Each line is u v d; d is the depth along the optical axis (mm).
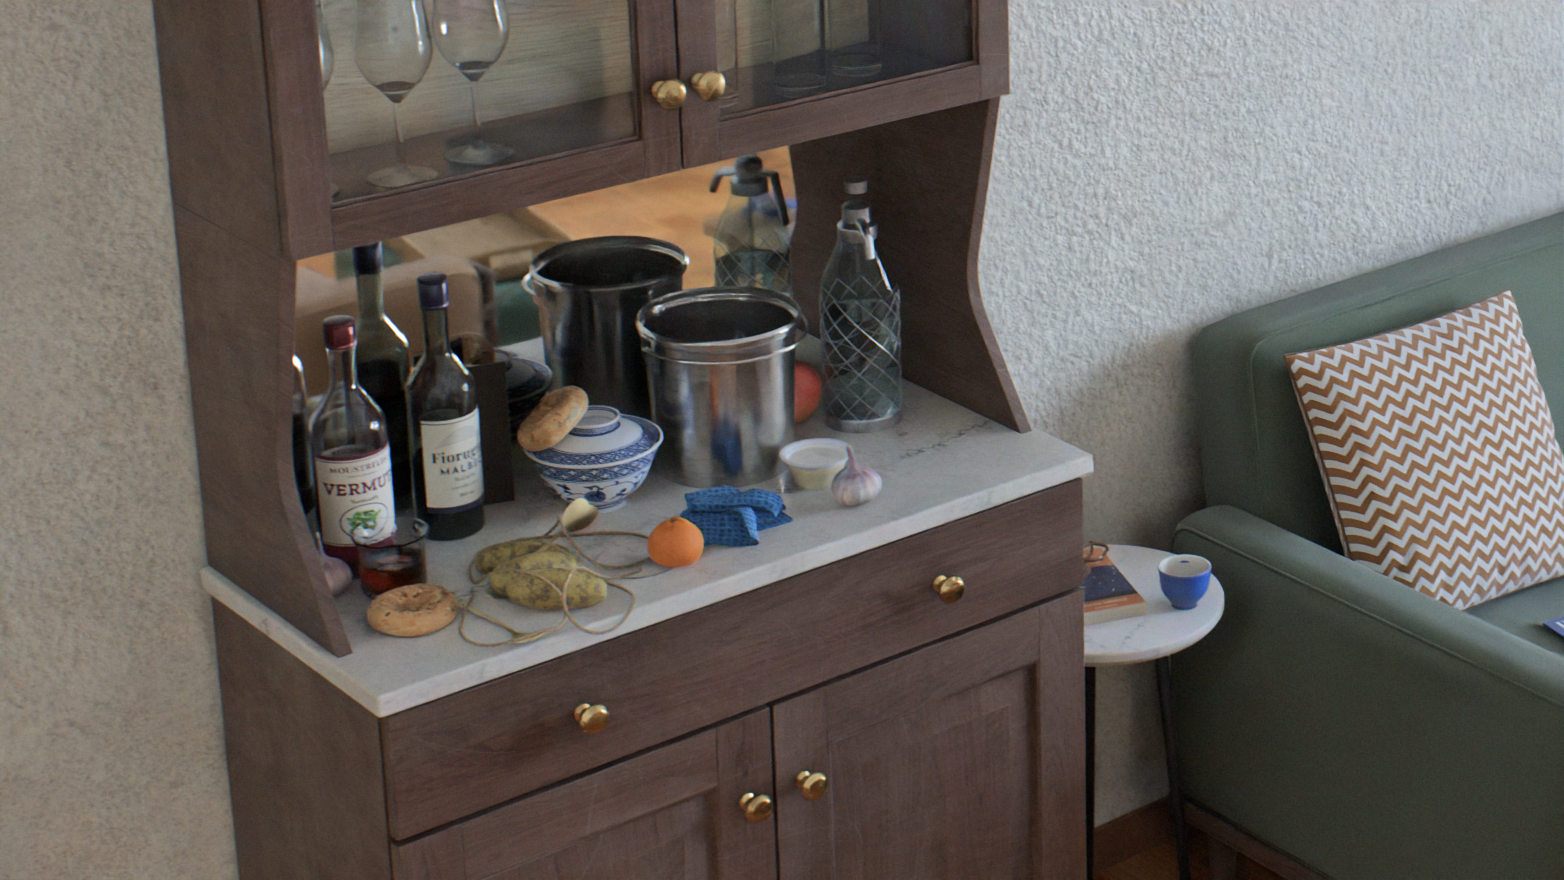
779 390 3627
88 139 3212
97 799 3382
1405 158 4643
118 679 3368
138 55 3230
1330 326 4378
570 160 3297
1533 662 3881
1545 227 4755
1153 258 4322
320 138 3088
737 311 3731
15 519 3247
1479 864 3944
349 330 3317
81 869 3387
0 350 3196
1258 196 4441
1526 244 4672
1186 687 4319
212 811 3484
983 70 3667
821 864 3591
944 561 3621
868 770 3611
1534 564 4390
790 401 3658
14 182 3168
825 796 3572
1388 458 4264
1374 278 4527
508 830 3273
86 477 3292
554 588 3287
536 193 3276
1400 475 4263
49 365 3236
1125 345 4321
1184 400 4426
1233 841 4334
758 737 3483
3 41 3128
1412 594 4058
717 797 3462
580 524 3419
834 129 3533
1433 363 4351
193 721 3443
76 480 3285
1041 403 4233
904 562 3578
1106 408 4322
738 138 3442
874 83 3563
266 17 3028
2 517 3237
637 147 3352
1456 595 4295
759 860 3524
